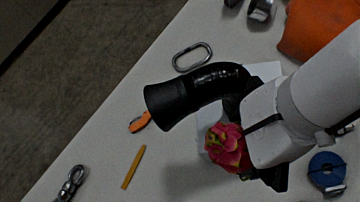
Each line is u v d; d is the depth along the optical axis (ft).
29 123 7.252
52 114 7.202
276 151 1.425
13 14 7.283
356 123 2.853
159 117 2.235
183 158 3.079
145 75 3.479
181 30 3.575
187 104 2.222
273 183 1.575
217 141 1.721
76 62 7.547
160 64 3.485
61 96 7.314
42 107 7.323
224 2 3.516
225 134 1.728
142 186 3.072
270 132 1.446
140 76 3.488
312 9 2.976
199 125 2.789
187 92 2.207
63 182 3.260
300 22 2.938
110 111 3.421
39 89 7.512
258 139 1.537
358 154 2.764
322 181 2.674
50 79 7.542
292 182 2.801
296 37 2.977
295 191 2.771
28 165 6.895
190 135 3.142
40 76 7.634
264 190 2.827
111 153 3.256
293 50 3.080
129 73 3.530
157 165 3.111
